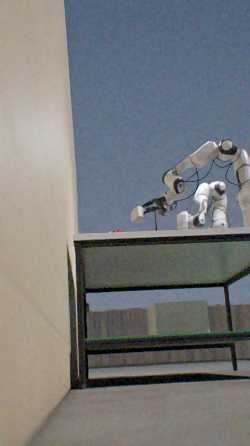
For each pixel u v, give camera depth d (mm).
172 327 2909
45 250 1184
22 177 779
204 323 2926
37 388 903
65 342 2095
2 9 643
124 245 2686
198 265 3566
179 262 3417
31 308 843
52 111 1718
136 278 3973
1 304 547
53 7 2135
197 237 2698
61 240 2034
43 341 1053
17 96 758
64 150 2809
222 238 2712
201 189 4084
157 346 4141
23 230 767
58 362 1560
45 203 1237
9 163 645
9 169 643
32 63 1033
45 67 1441
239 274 3988
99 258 3141
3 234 576
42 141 1215
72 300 3361
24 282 758
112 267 3460
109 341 2529
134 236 2670
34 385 855
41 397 974
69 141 4155
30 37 1013
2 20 639
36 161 1032
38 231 1019
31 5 1069
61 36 3092
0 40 614
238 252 3196
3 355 551
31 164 927
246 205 3272
